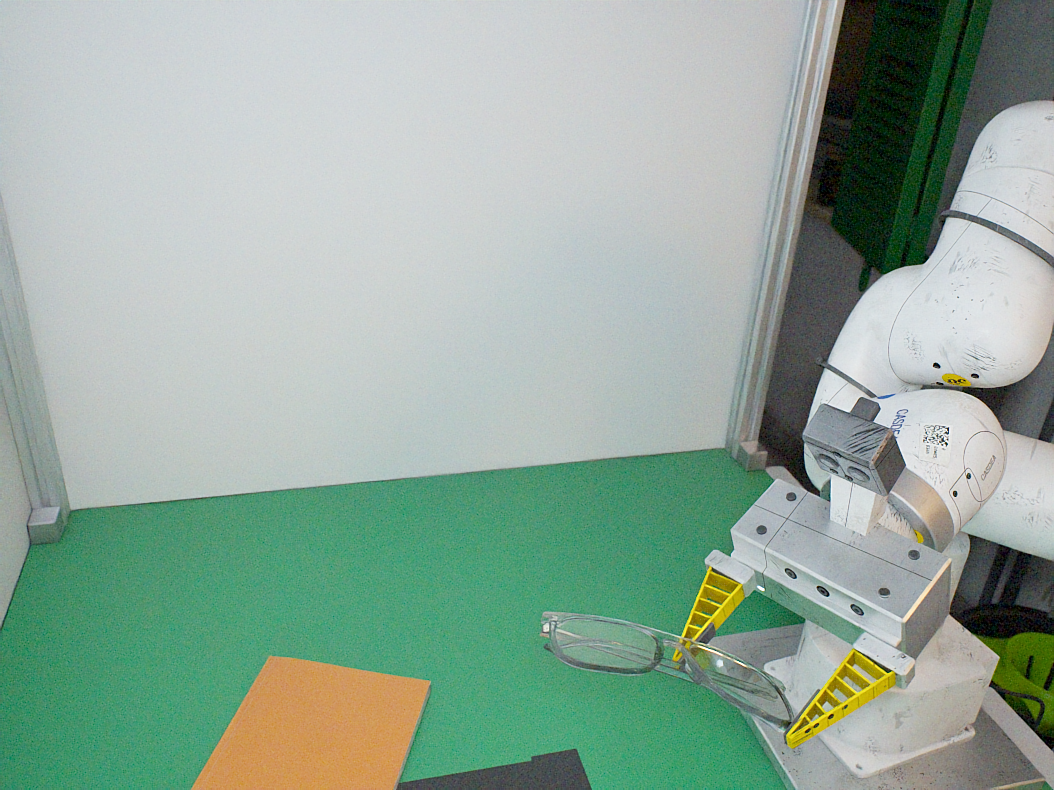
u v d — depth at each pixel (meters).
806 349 2.464
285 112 0.866
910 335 0.585
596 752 0.744
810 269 2.416
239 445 1.016
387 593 0.905
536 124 0.933
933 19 1.655
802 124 0.977
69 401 0.943
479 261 0.987
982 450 0.536
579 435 1.129
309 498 1.045
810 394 2.463
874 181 1.913
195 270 0.913
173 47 0.816
